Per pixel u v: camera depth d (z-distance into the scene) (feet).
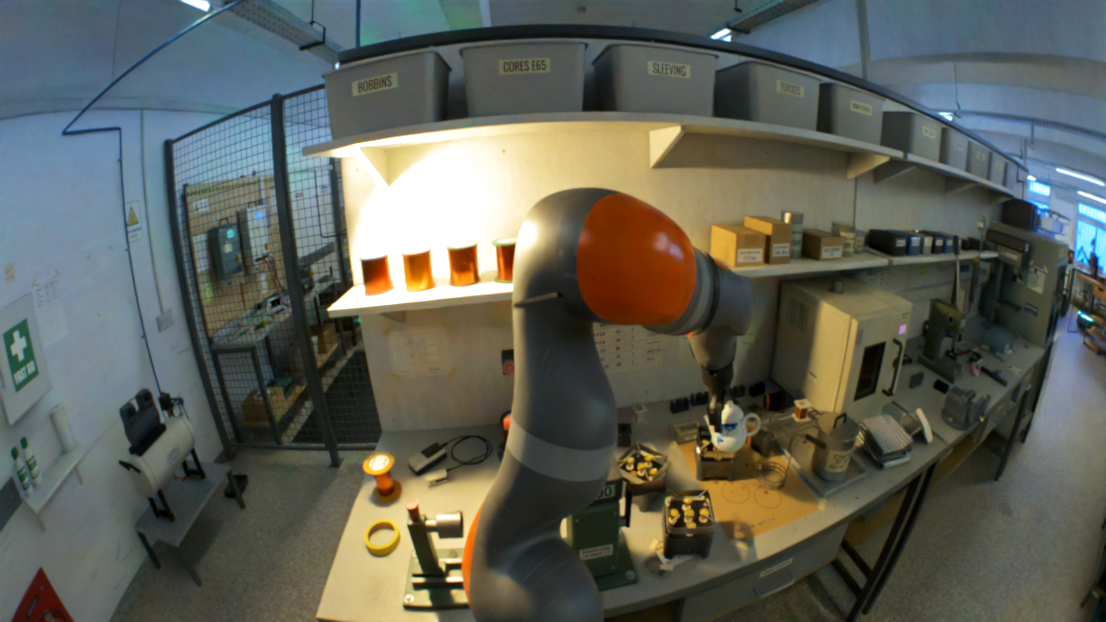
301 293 6.871
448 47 3.270
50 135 1.686
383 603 2.181
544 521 1.439
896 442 2.880
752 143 3.926
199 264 6.739
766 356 4.658
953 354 4.378
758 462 3.366
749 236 3.485
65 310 2.490
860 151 3.670
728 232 3.619
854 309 3.345
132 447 3.610
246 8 3.561
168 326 5.626
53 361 2.091
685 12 12.059
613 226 1.250
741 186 4.031
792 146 4.007
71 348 2.609
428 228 3.639
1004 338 3.951
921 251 4.078
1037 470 4.027
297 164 12.373
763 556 2.415
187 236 6.432
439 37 3.229
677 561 2.523
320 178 14.470
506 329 4.016
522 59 2.668
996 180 3.974
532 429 1.374
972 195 4.869
